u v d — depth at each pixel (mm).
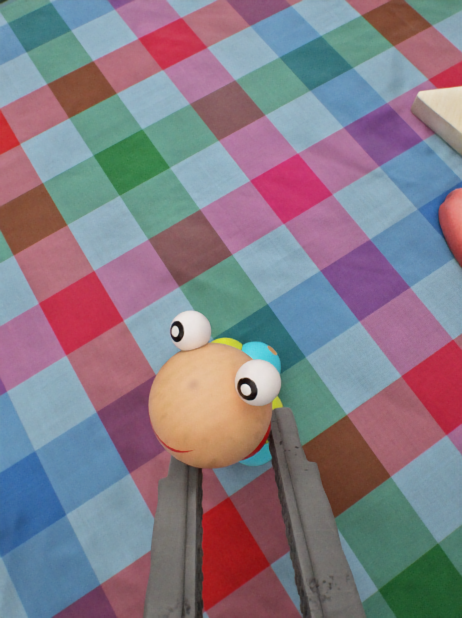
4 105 332
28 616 227
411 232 290
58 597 230
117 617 226
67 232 297
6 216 302
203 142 316
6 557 236
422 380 260
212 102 327
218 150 314
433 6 353
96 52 346
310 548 125
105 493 245
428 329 269
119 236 295
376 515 238
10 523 241
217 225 295
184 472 155
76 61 344
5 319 279
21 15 362
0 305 282
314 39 344
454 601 224
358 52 339
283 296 278
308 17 352
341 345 268
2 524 241
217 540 236
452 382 259
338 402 257
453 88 306
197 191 304
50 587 231
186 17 355
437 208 295
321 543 126
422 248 286
